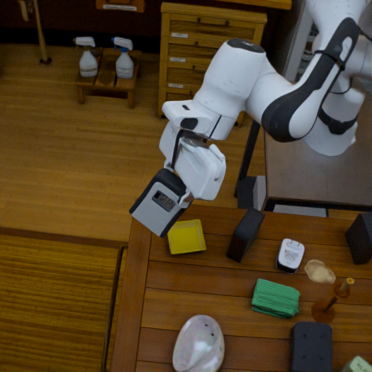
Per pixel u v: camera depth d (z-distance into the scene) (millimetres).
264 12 1891
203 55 2047
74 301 1868
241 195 2041
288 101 846
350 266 1229
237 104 889
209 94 879
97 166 2228
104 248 2006
